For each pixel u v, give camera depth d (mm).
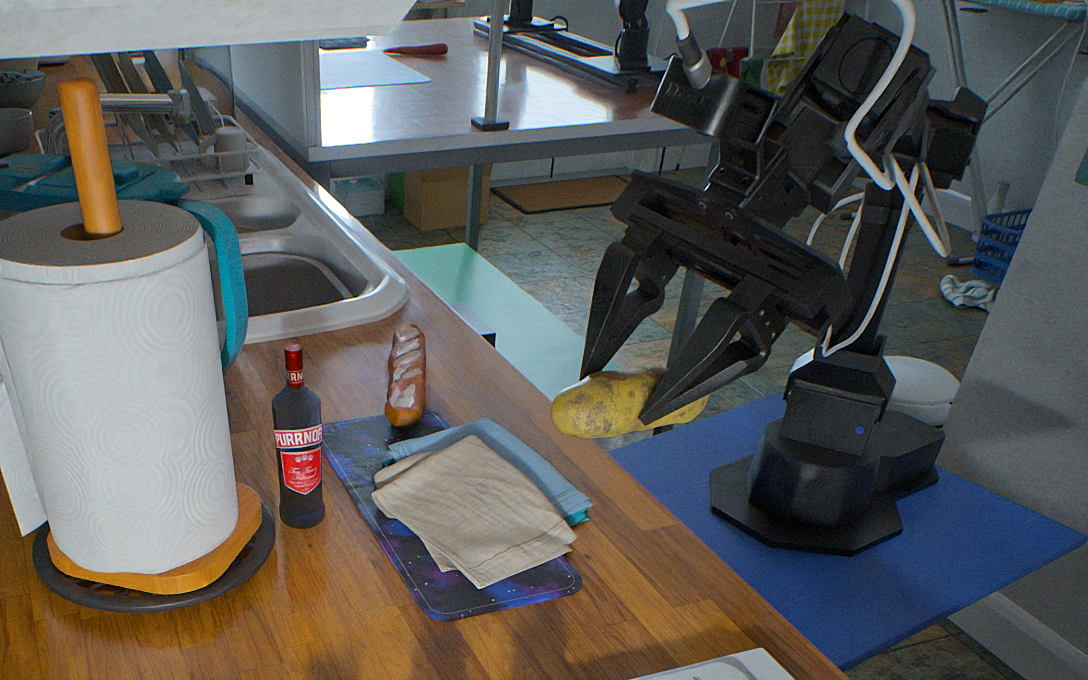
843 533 1072
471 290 3149
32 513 789
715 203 536
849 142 523
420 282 1306
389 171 1945
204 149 1604
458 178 4231
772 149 516
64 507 721
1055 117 3516
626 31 2234
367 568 809
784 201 542
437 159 1960
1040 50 3582
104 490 695
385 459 940
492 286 3175
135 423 667
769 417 1298
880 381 992
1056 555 1061
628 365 3265
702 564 812
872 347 978
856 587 1012
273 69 1950
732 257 541
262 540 810
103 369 639
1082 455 1867
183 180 1586
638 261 574
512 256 4078
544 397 1046
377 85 2280
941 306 3649
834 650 936
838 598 998
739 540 1078
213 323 689
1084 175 1717
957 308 3630
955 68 3947
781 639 737
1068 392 1866
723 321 529
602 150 2055
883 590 1008
